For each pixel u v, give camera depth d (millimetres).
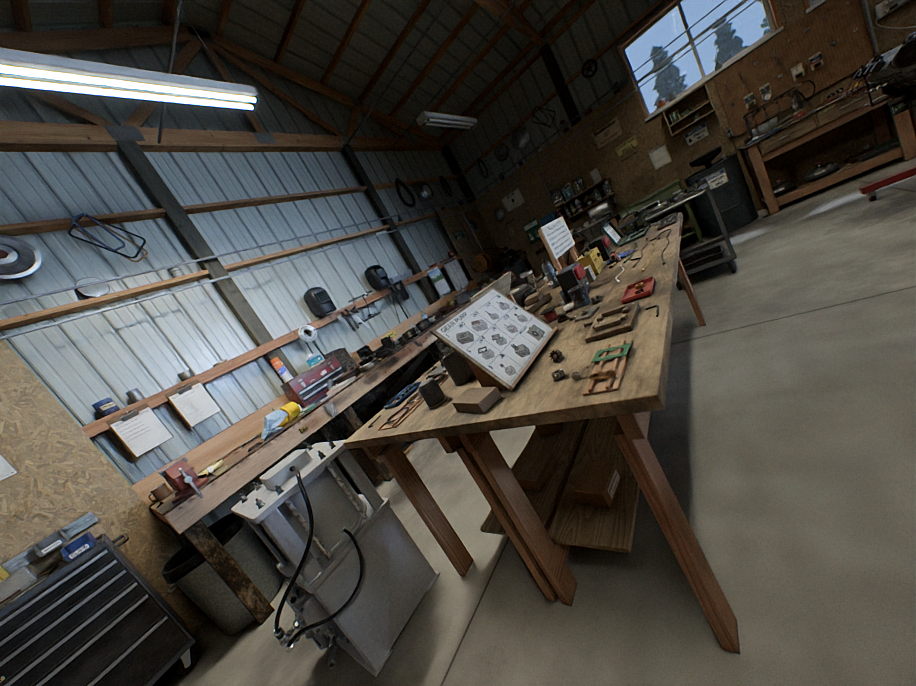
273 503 1260
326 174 4401
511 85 5569
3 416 2016
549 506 1395
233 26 3795
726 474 1360
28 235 2379
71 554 1791
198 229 3143
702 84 4227
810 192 3921
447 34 4635
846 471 1152
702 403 1794
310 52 4308
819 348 1726
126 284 2676
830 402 1417
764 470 1297
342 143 4635
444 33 4609
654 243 1890
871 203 2977
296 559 1280
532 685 1059
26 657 1609
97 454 2232
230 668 1837
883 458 1132
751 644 896
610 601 1158
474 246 6204
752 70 4068
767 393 1631
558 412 769
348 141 4595
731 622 911
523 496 1183
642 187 5151
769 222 3925
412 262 4962
